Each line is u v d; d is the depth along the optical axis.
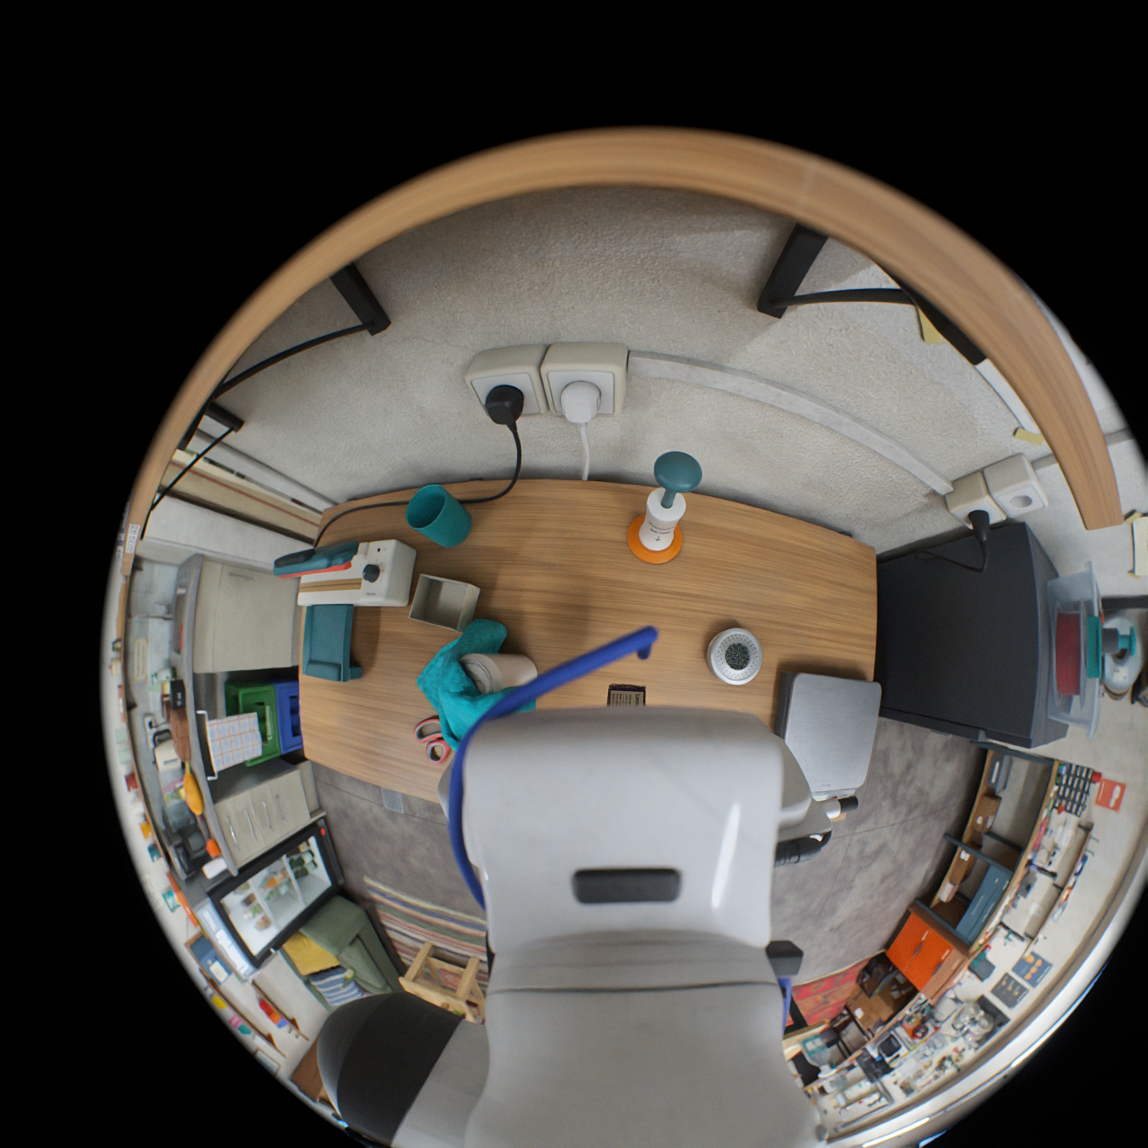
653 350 0.203
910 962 1.268
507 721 0.059
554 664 0.446
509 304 0.127
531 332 0.169
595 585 0.444
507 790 0.051
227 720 0.480
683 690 0.465
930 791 1.551
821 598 0.477
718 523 0.454
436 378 0.202
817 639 0.480
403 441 0.306
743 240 0.058
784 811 0.124
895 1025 0.979
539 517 0.429
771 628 0.471
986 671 0.303
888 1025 1.020
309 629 0.348
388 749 0.426
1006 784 1.354
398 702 0.424
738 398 0.260
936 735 1.518
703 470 0.435
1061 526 0.136
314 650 0.356
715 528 0.454
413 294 0.073
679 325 0.166
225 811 0.393
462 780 0.062
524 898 0.052
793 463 0.364
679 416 0.311
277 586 0.805
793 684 0.434
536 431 0.347
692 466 0.252
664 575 0.452
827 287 0.080
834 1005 1.732
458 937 1.305
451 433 0.319
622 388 0.230
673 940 0.052
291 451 0.195
